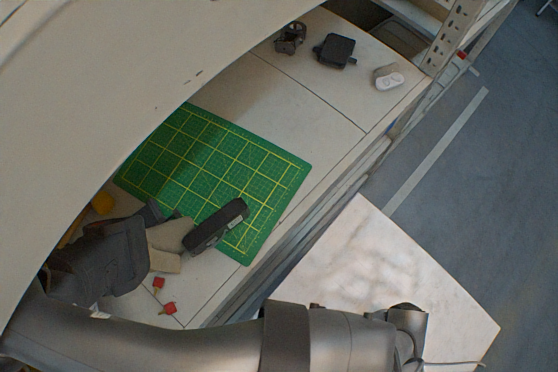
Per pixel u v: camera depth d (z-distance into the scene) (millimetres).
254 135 662
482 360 1472
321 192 653
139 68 85
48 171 84
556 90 1640
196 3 77
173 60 94
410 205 1548
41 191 87
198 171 656
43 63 54
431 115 1596
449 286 603
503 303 1498
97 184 112
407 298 602
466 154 1575
